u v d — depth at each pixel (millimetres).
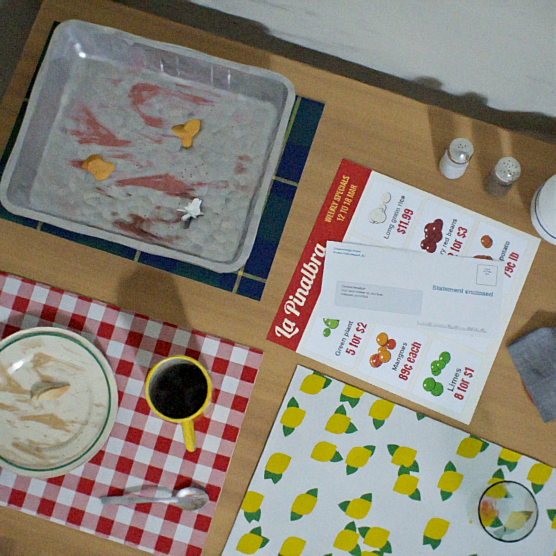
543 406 1407
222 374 1417
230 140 1471
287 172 1466
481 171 1467
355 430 1402
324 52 1529
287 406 1409
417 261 1443
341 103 1486
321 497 1387
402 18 1340
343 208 1458
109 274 1445
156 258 1445
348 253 1445
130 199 1457
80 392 1409
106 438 1384
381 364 1419
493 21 1266
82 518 1385
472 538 1377
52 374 1413
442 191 1462
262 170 1445
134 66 1488
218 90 1482
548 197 1379
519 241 1449
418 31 1360
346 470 1393
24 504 1388
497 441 1401
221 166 1465
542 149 1472
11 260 1449
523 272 1441
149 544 1378
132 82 1487
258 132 1473
